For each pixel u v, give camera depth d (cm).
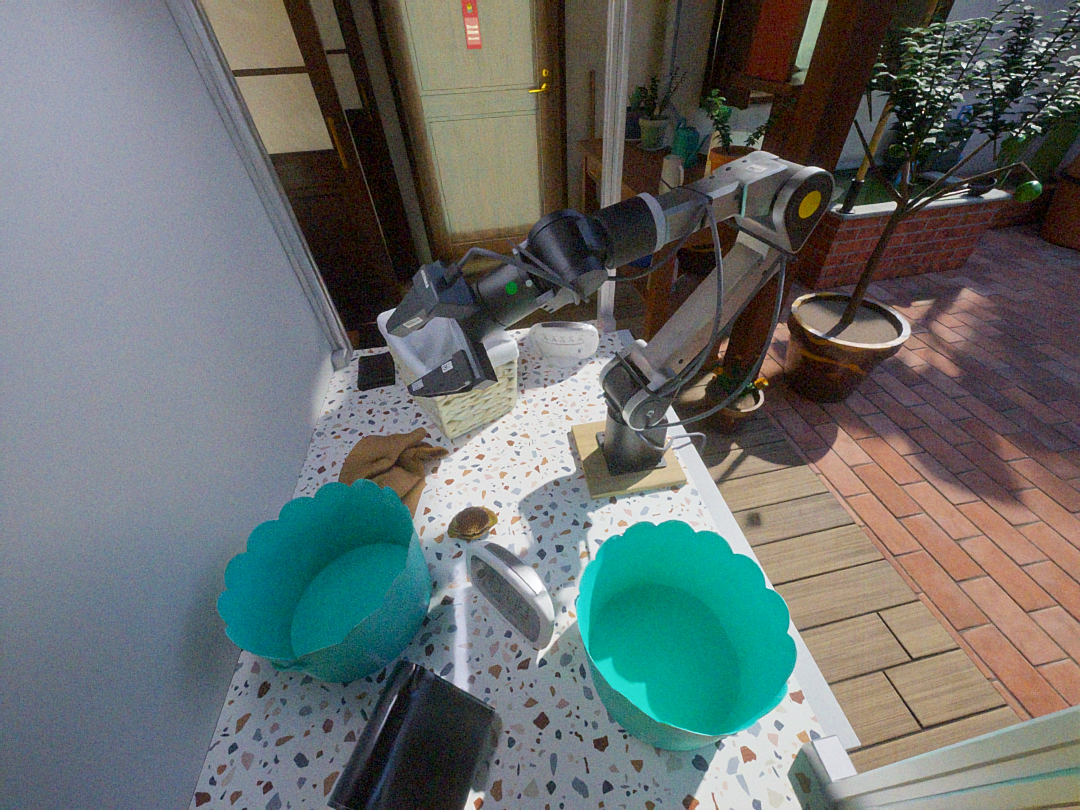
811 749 39.5
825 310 189.6
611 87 66.8
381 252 189.5
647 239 41.3
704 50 253.3
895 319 180.5
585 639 44.4
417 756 36.0
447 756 37.6
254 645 41.5
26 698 28.6
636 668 46.1
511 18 238.2
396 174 261.6
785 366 202.0
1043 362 211.0
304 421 71.9
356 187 171.0
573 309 262.6
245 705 45.2
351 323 209.3
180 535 43.0
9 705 27.7
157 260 45.3
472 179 287.0
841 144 128.9
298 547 51.8
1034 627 124.0
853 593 132.5
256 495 56.1
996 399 193.0
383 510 54.0
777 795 38.8
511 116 268.3
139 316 42.0
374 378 82.1
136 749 35.5
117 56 44.2
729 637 48.3
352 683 46.4
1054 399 191.8
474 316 43.3
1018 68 130.4
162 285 45.5
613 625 49.6
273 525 48.3
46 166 35.2
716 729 42.2
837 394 188.9
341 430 74.8
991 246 306.9
